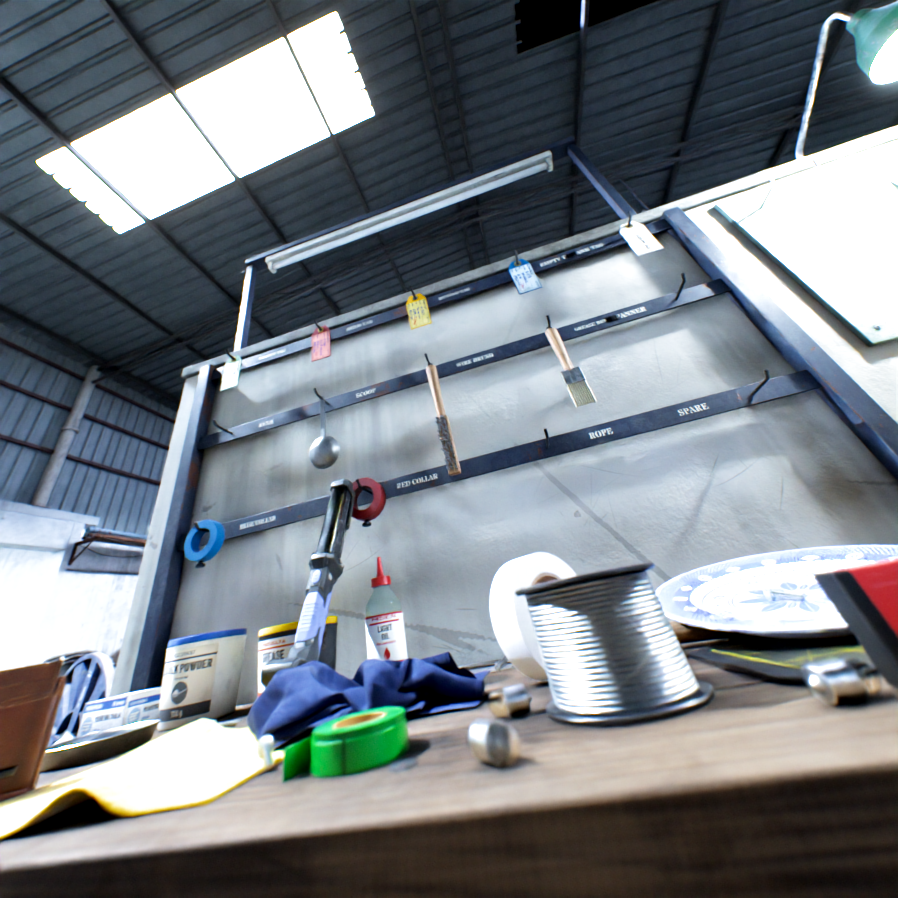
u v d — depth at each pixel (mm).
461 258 7032
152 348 6641
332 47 4153
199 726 423
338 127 4785
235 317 6789
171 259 5653
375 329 1142
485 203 5989
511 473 802
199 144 4573
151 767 333
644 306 886
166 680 579
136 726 510
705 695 225
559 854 143
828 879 124
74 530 5632
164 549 899
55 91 3891
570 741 207
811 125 5507
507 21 4271
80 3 3472
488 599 694
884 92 5193
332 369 1106
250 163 4869
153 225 5094
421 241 5969
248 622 796
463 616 691
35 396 5835
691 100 5085
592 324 901
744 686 240
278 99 4400
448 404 933
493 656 648
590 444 758
